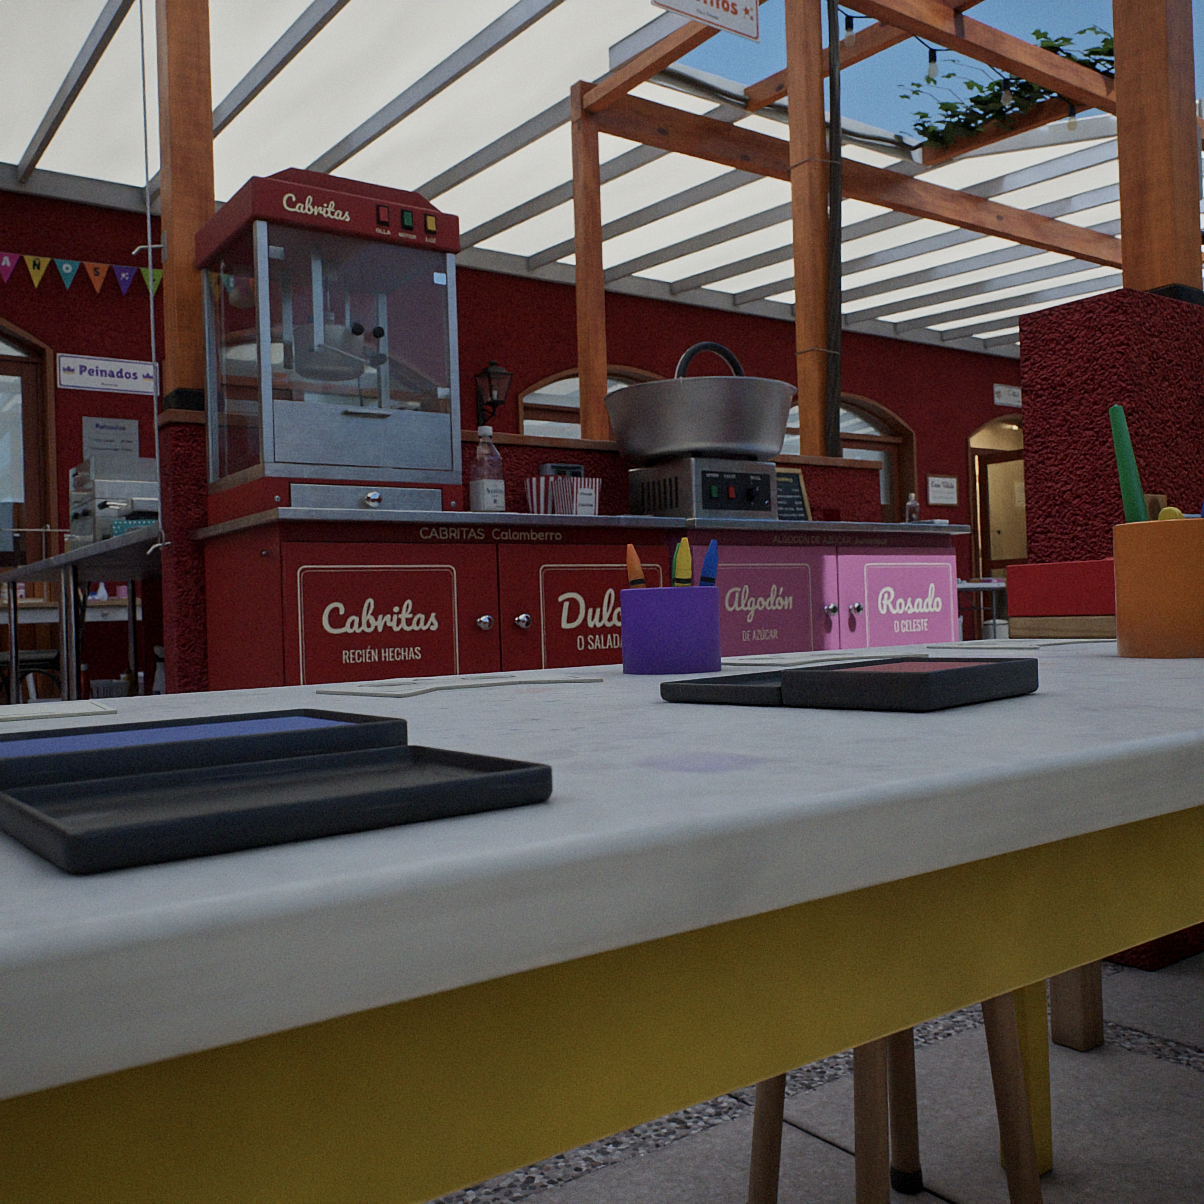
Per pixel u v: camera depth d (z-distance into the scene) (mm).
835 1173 1208
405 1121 249
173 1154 221
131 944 178
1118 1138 1264
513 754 369
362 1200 243
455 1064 257
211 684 2545
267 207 2235
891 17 4554
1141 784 346
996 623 11439
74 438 7026
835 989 327
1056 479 1930
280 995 191
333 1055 240
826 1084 1432
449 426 2470
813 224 4198
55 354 6976
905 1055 1149
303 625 2173
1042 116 5920
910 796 285
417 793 250
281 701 651
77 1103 211
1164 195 2020
